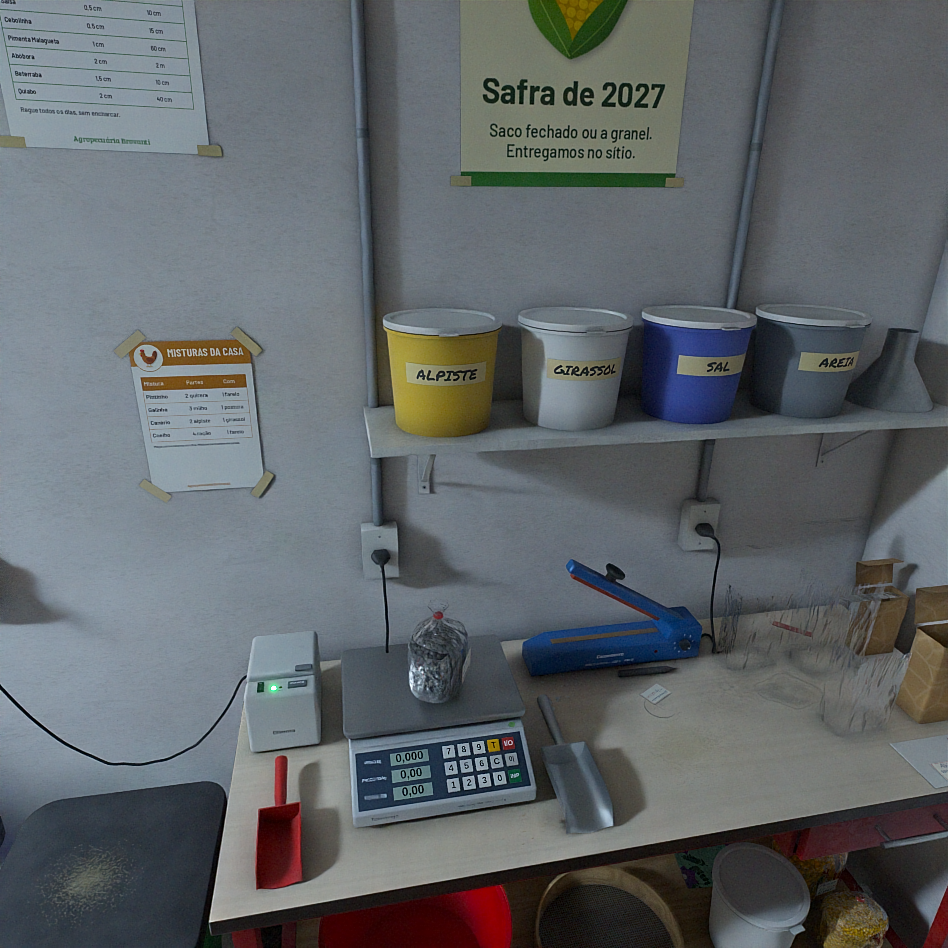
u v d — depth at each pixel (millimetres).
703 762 1286
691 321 1204
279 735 1274
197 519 1381
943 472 1527
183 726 1559
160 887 1256
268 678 1276
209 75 1104
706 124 1290
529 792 1174
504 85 1195
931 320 1534
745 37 1246
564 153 1257
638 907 1696
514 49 1177
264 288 1242
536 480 1504
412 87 1169
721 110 1286
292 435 1355
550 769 1202
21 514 1307
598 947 1600
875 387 1410
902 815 1274
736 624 1705
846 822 1247
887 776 1263
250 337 1269
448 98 1186
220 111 1126
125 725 1527
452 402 1164
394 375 1194
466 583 1568
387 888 1043
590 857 1103
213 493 1367
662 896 1655
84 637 1428
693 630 1538
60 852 1318
